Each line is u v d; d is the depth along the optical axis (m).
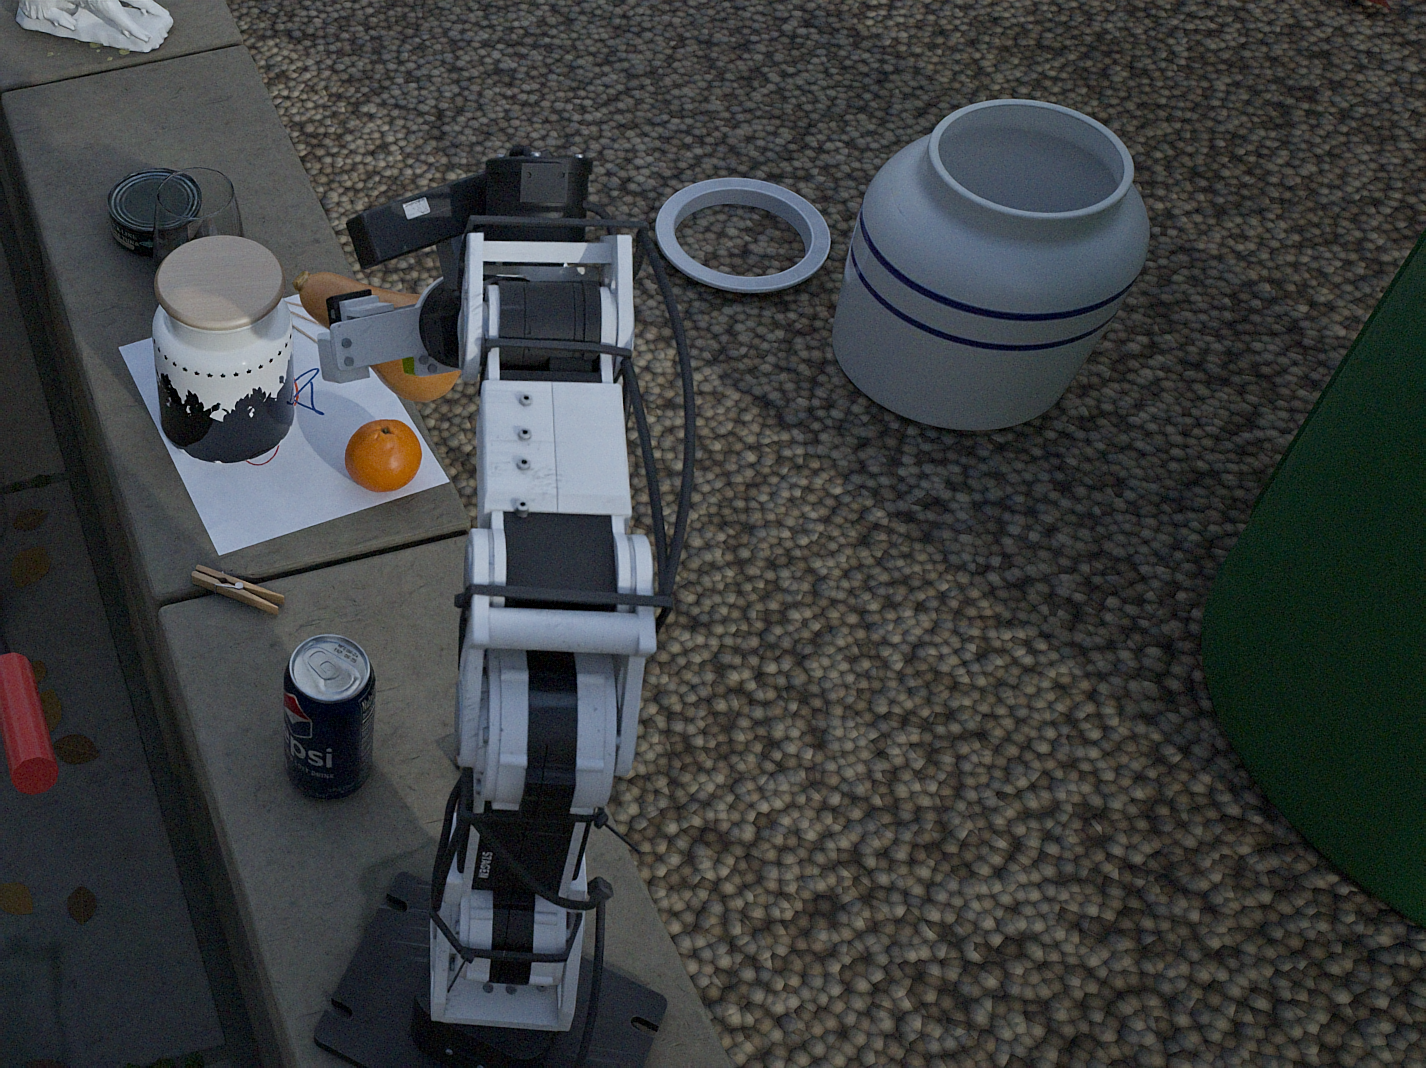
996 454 1.923
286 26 2.510
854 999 1.538
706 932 1.584
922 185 1.834
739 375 2.020
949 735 1.701
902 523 1.869
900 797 1.661
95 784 1.829
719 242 2.166
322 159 2.315
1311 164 2.190
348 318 1.032
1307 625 1.531
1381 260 2.077
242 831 1.159
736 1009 1.537
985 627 1.779
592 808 0.806
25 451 2.139
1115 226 1.785
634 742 0.791
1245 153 2.210
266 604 1.266
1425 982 1.528
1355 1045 1.496
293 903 1.124
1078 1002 1.528
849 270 1.941
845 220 2.178
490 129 2.334
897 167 1.877
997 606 1.795
